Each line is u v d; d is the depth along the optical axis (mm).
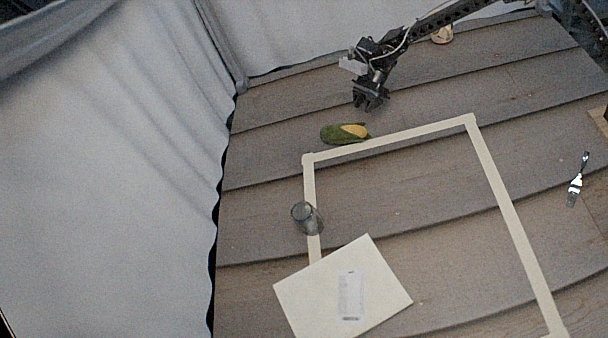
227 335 614
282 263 754
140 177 579
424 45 1304
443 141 975
